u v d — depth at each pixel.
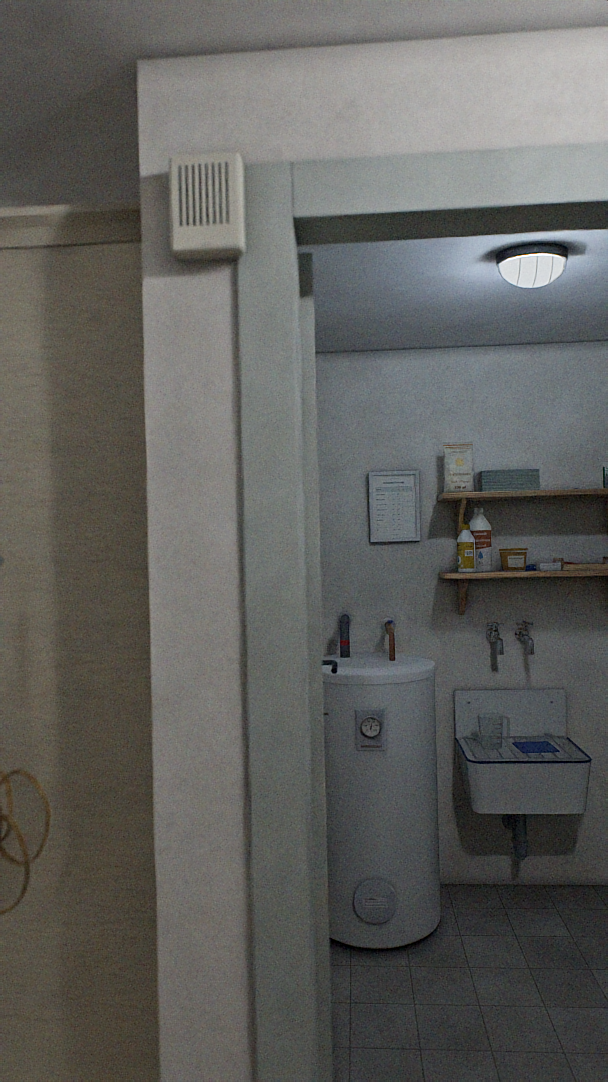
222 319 1.199
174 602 1.202
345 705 2.495
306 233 1.240
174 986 1.199
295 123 1.192
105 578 1.348
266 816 1.178
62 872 1.351
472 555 2.823
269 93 1.195
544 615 2.973
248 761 1.192
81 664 1.351
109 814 1.346
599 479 2.960
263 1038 1.176
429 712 2.583
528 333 2.828
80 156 1.498
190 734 1.199
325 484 3.037
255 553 1.181
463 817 2.992
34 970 1.354
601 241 1.983
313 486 1.344
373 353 3.026
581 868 2.958
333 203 1.175
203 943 1.196
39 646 1.356
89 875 1.348
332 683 2.521
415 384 3.014
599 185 1.146
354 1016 2.160
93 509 1.350
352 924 2.488
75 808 1.350
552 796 2.628
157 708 1.203
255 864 1.179
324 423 3.039
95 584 1.349
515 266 2.011
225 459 1.197
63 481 1.355
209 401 1.199
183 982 1.198
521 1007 2.183
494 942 2.545
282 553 1.178
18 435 1.361
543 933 2.596
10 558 1.361
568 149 1.149
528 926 2.646
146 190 1.208
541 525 2.976
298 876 1.174
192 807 1.198
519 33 1.167
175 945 1.199
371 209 1.170
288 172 1.180
